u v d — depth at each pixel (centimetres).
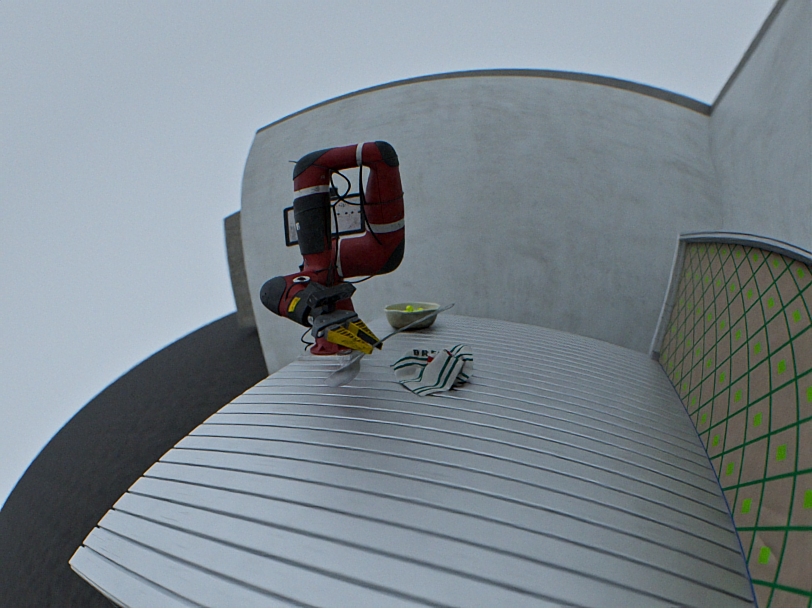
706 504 56.9
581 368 94.3
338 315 58.4
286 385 82.6
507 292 137.6
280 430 66.5
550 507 52.8
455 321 124.0
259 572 44.3
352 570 44.7
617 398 81.6
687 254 68.6
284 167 65.8
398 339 105.3
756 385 45.1
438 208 103.7
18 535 187.7
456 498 53.1
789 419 35.7
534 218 98.4
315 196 38.0
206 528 49.3
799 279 15.3
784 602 36.3
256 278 150.1
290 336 188.5
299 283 50.3
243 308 420.5
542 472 58.1
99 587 43.4
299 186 33.5
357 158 28.8
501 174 78.2
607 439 66.9
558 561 46.5
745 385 49.4
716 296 55.7
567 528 50.3
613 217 83.5
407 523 49.8
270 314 174.9
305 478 56.1
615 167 51.0
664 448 67.4
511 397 75.9
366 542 47.5
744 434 51.2
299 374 86.9
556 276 122.5
